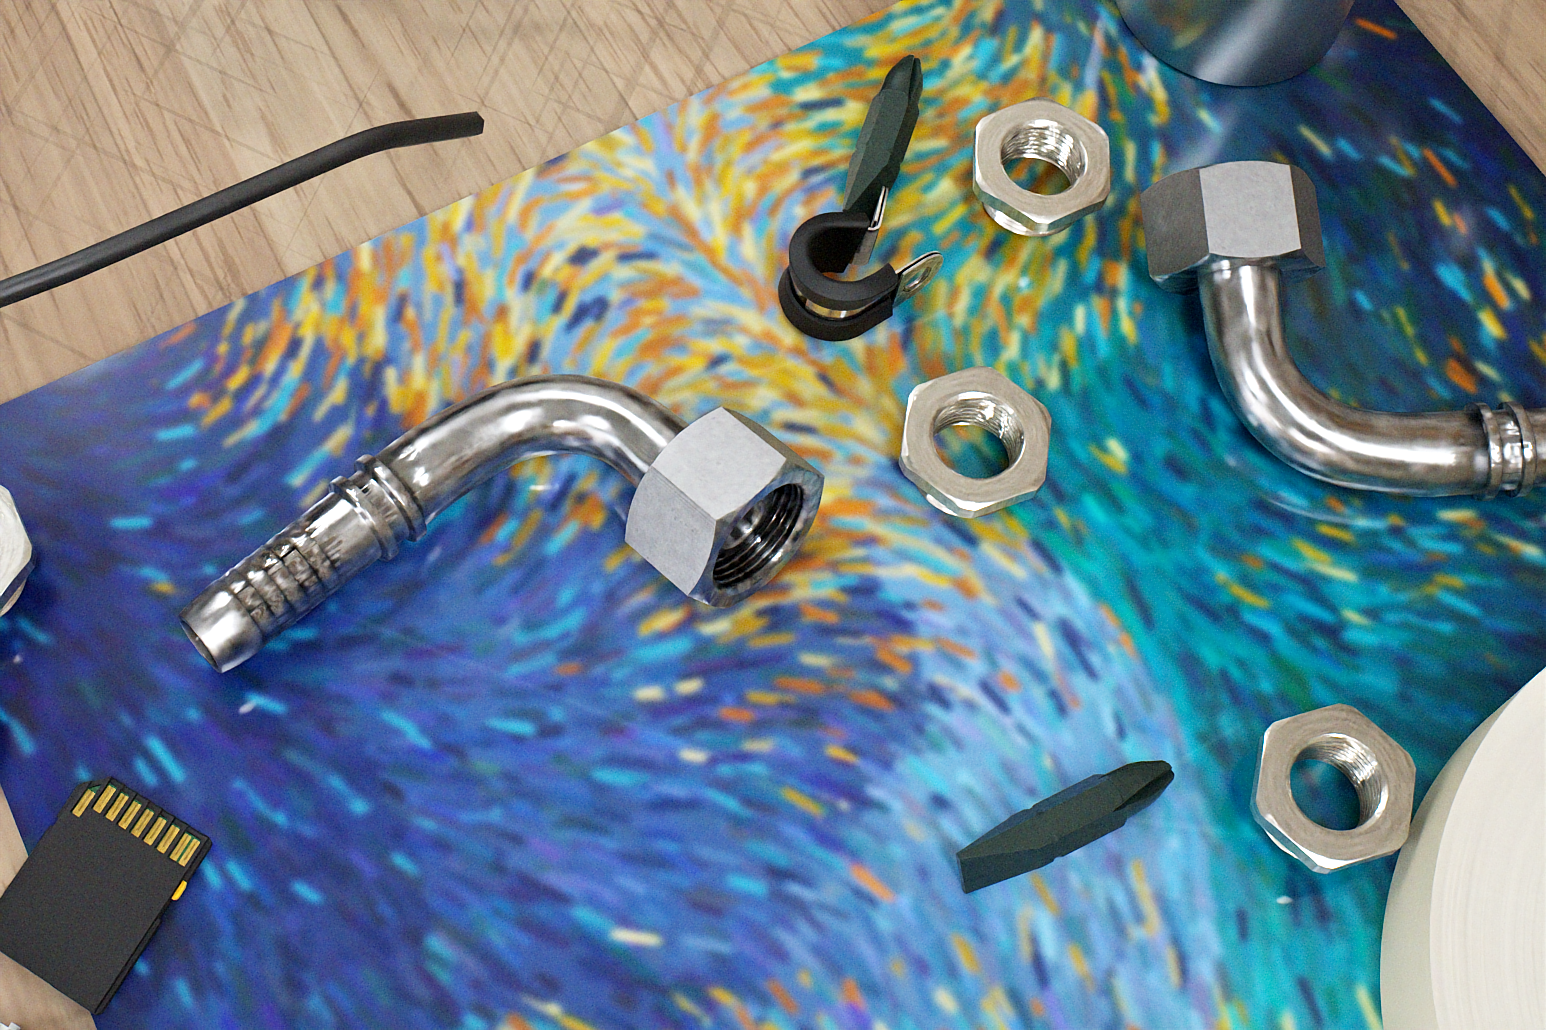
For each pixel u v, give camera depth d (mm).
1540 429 357
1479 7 425
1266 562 362
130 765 350
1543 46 420
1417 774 340
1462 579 359
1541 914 304
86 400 388
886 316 389
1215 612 358
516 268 400
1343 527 365
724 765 347
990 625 358
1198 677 352
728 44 427
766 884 336
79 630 364
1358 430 360
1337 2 398
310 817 345
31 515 376
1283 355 367
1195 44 409
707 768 347
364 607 365
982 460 375
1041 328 389
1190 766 343
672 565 347
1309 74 417
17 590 365
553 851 340
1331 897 330
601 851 340
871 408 382
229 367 391
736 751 348
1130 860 335
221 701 356
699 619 361
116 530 374
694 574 344
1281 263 370
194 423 385
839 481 374
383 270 401
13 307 400
